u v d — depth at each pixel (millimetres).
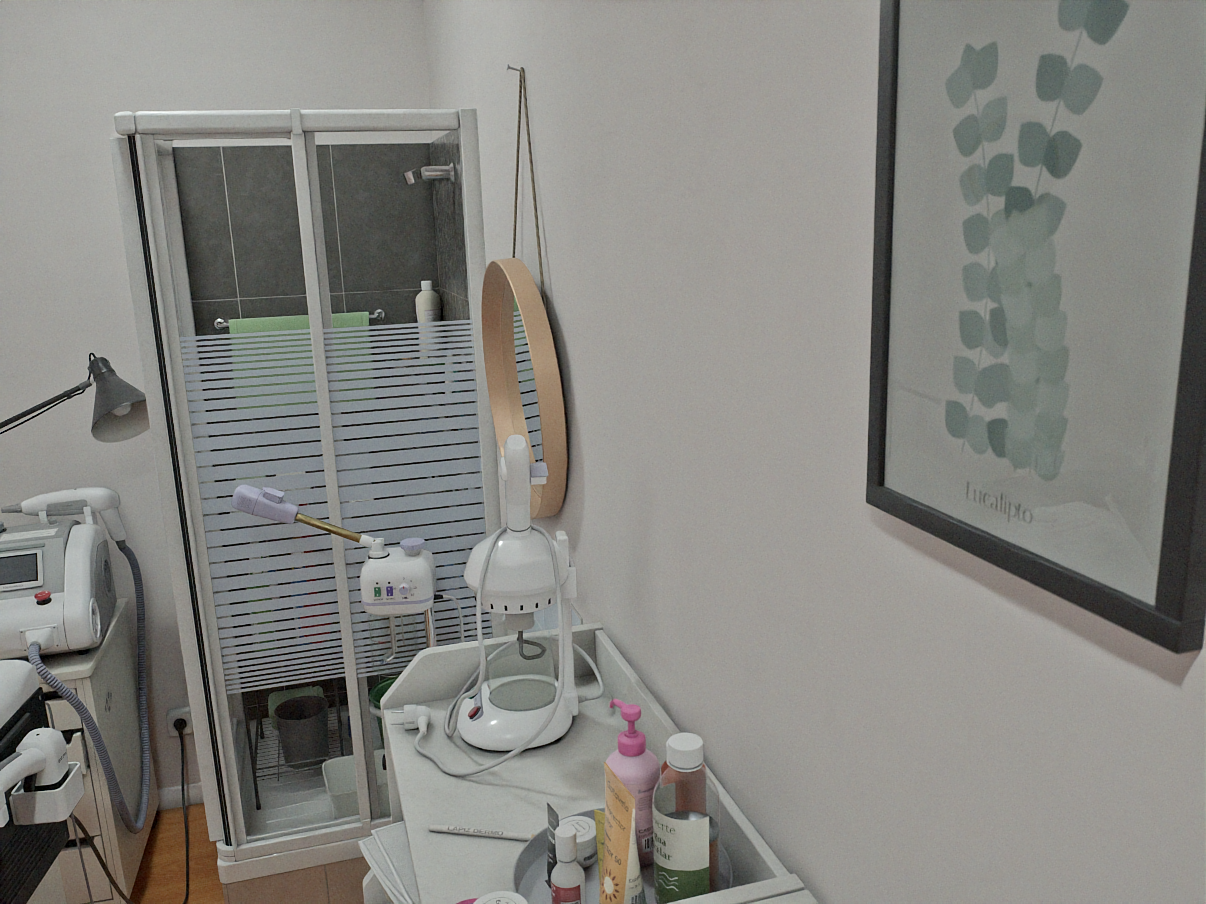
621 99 1306
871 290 782
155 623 3064
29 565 2520
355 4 2849
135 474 2954
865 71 760
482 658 1302
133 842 2761
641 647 1463
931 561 741
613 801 1008
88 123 2722
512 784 1319
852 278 807
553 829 1090
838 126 804
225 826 2505
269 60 2816
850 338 819
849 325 819
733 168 1001
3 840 1530
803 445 917
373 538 2202
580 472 1700
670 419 1249
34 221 2735
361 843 1515
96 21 2675
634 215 1303
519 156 1905
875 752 847
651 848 1135
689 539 1227
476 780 1331
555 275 1731
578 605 1809
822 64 818
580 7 1438
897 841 826
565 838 1035
